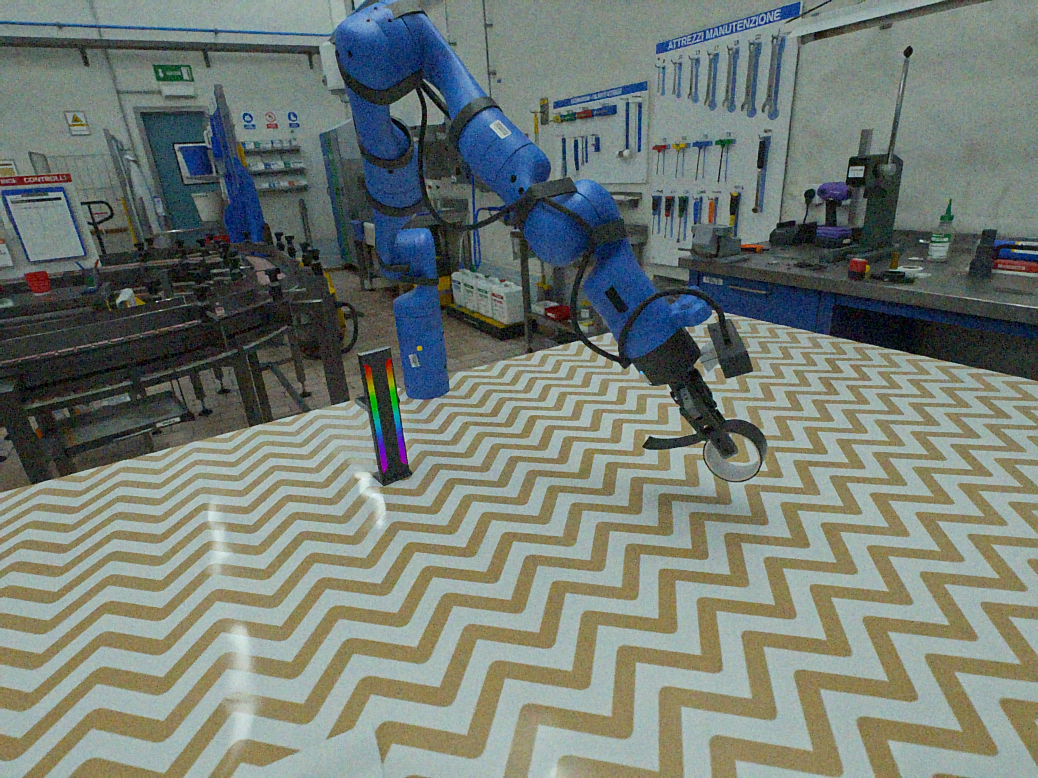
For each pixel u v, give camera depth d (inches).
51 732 19.00
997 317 51.21
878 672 19.03
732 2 93.11
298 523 29.52
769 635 20.77
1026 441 32.33
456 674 20.09
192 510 31.39
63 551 28.59
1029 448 31.61
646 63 112.06
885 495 28.38
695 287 26.01
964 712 17.53
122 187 202.96
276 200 289.34
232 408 132.82
